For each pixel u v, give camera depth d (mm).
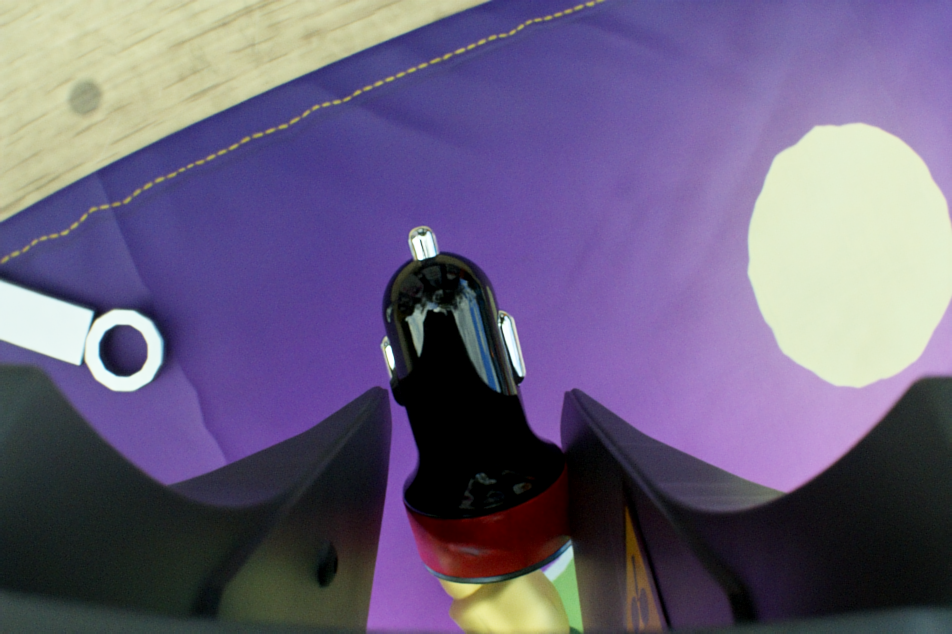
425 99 183
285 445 98
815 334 208
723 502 73
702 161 199
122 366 170
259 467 88
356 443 110
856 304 211
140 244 170
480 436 130
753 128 202
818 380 209
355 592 113
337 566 92
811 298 208
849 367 212
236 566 61
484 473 130
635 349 197
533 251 190
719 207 200
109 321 163
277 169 176
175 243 172
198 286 173
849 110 208
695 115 198
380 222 182
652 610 79
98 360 163
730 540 60
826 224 208
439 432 130
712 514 64
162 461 173
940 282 217
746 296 203
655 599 77
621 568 95
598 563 110
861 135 210
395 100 181
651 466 91
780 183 204
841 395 211
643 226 196
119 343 170
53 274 166
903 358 216
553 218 191
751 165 202
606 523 104
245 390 177
